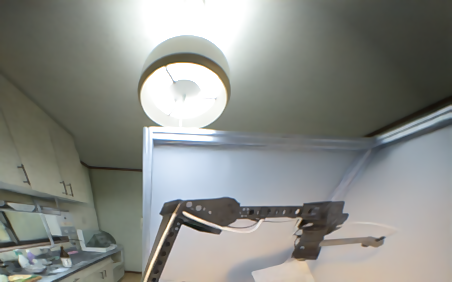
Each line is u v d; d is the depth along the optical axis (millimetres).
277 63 687
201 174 680
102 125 1222
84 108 1047
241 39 609
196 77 560
